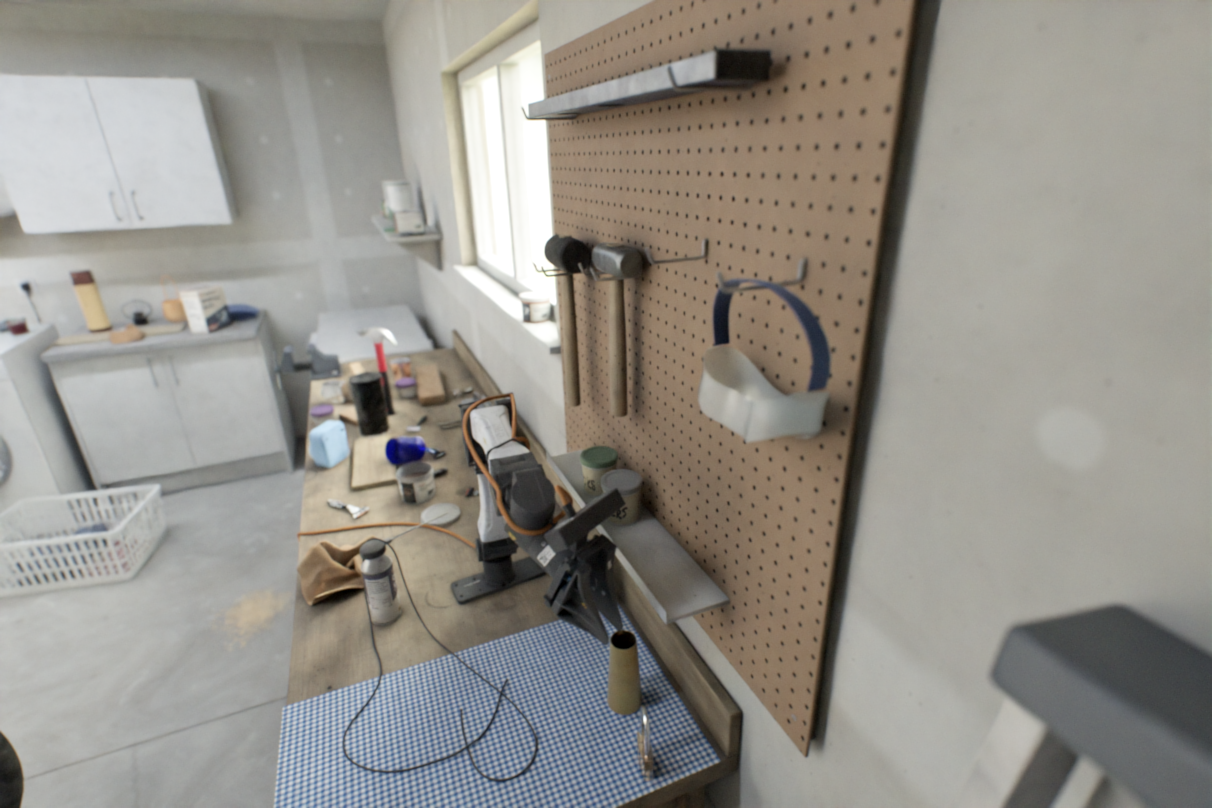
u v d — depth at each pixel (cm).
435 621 123.2
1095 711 31.8
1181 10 33.0
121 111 305.3
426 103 262.7
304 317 398.0
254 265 377.3
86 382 318.0
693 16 69.3
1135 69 35.1
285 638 245.0
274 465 374.4
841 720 70.1
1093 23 36.6
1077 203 38.9
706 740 96.7
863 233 52.0
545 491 79.4
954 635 53.4
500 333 204.6
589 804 87.8
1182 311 35.0
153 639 247.2
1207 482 35.3
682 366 85.8
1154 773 29.6
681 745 96.0
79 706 218.1
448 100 226.7
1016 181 42.0
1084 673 32.5
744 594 80.7
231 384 344.0
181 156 320.1
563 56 106.6
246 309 361.7
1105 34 36.1
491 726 100.2
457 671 111.0
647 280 91.3
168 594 272.6
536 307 160.4
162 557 298.3
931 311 49.9
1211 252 33.4
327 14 337.2
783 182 60.1
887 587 59.7
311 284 392.9
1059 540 43.5
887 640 61.0
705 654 100.2
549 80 114.9
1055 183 39.8
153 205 322.7
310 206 377.9
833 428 59.5
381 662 113.7
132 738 205.2
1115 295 37.8
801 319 53.1
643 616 117.2
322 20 349.1
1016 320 43.6
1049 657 33.9
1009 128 41.9
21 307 342.0
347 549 135.8
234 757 197.2
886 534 58.6
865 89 49.4
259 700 217.5
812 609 67.7
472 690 107.0
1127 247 36.8
